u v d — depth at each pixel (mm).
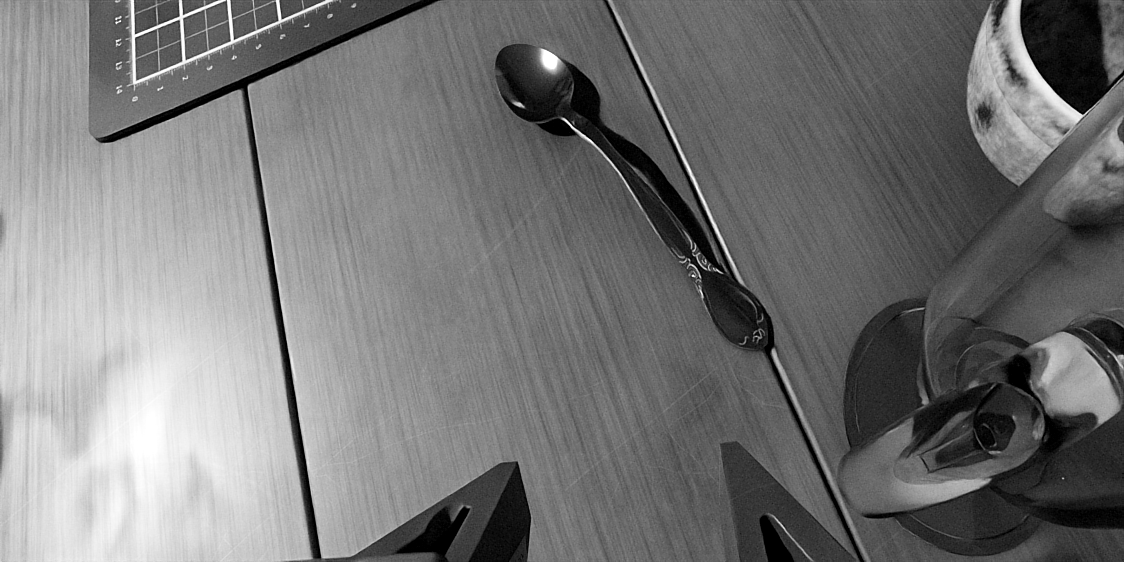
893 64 246
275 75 274
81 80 284
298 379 224
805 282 218
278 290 241
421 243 238
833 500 196
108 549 209
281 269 240
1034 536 184
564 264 229
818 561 98
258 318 234
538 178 243
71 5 302
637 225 232
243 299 237
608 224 233
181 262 246
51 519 215
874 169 231
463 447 210
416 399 217
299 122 264
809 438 201
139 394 228
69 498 217
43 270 250
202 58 278
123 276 246
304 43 275
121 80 278
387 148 255
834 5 259
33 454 224
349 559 82
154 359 232
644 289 223
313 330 230
